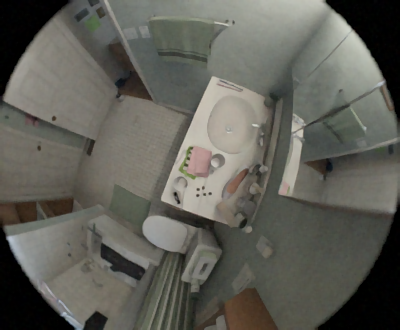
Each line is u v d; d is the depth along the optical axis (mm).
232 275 534
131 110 1698
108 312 396
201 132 793
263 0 146
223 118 938
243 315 168
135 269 1048
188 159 764
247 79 740
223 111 934
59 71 520
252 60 560
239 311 189
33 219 539
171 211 1557
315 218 262
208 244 838
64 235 699
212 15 336
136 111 1695
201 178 765
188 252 1073
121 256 1058
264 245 420
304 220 308
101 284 743
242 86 834
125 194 1559
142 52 722
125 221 1536
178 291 686
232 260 639
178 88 1169
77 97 987
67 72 643
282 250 335
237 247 676
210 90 825
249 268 447
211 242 888
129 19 366
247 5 213
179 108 1616
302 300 102
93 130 1523
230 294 421
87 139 1654
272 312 147
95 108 1394
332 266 102
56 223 618
